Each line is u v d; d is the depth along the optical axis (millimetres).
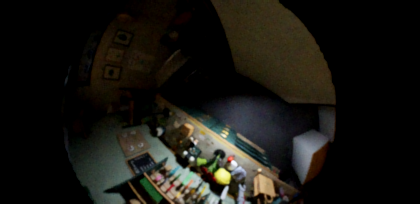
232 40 588
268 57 512
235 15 281
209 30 1560
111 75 976
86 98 665
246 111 1576
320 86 180
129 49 992
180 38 1199
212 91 1875
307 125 883
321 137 400
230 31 474
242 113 1620
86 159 337
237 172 829
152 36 1162
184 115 1191
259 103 1433
